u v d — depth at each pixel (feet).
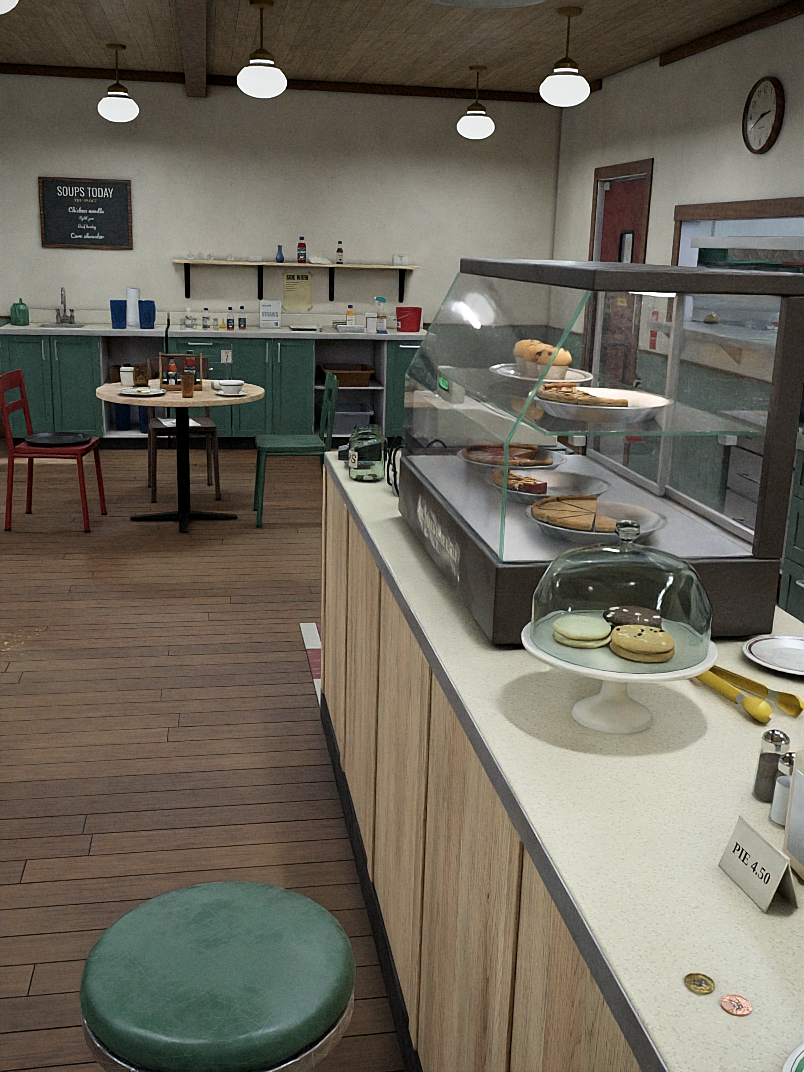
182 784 10.504
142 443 26.931
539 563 5.779
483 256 28.890
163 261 27.504
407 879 6.871
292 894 5.018
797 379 5.747
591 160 26.165
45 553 17.951
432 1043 6.155
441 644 5.941
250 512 21.046
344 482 9.876
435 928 6.015
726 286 5.546
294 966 4.487
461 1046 5.419
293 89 26.985
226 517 20.410
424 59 23.429
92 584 16.431
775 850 3.632
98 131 26.468
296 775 10.748
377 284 28.590
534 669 5.628
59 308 27.356
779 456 5.844
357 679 9.089
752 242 18.429
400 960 7.187
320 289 28.365
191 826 9.759
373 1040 7.207
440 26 19.841
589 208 26.358
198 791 10.380
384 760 7.718
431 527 7.377
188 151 26.942
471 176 28.301
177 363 22.468
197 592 16.205
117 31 21.264
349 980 4.520
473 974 5.138
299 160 27.454
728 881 3.780
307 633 14.648
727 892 3.714
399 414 27.670
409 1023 6.756
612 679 4.587
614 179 25.014
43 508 20.880
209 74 26.493
